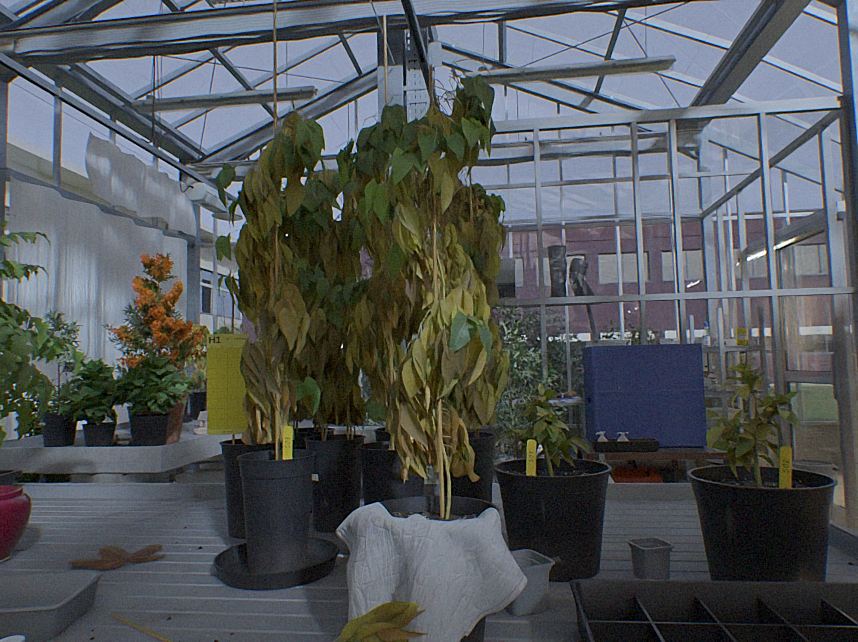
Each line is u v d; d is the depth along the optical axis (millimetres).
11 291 4582
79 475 5423
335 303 1533
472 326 937
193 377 5342
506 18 4025
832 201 4070
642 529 1493
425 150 939
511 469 1326
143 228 6288
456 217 1681
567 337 6890
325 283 1282
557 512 1138
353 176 1380
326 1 4036
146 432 3130
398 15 4024
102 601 1104
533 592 1001
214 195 5206
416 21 2883
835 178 6545
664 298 3886
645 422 3419
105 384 3205
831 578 1132
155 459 3032
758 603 919
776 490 978
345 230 1556
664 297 3886
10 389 2083
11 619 937
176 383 3214
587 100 6971
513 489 1177
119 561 1310
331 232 1587
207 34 4198
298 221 1569
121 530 1603
